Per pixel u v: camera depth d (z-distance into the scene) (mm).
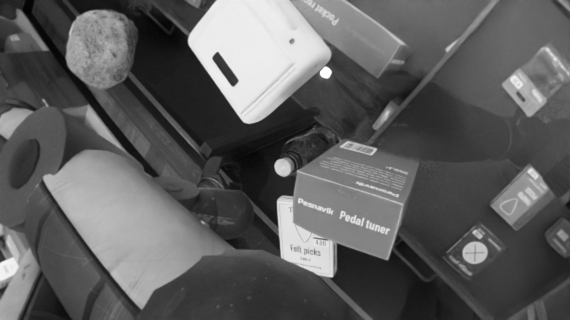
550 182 255
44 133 63
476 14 638
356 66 796
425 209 579
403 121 558
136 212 52
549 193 457
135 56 593
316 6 431
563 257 478
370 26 407
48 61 1905
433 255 594
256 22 305
